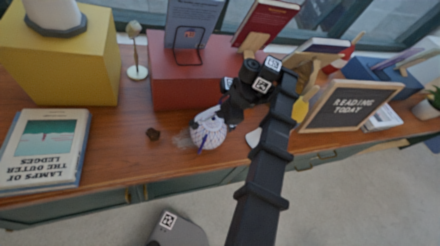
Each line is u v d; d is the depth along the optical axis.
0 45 0.494
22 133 0.565
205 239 0.933
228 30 1.162
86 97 0.695
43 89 0.631
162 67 0.682
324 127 0.973
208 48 0.810
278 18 0.676
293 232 1.219
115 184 0.613
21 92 0.694
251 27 0.704
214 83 0.750
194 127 0.646
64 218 0.863
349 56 1.167
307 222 1.278
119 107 0.763
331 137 0.988
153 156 0.694
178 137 0.761
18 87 0.701
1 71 0.717
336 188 1.484
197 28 0.669
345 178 1.559
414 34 1.743
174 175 0.678
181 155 0.724
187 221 0.954
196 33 0.693
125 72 0.864
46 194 0.555
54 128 0.595
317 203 1.373
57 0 0.505
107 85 0.665
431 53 1.149
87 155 0.638
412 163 1.868
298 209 1.310
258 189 0.236
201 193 1.199
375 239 1.343
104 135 0.688
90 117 0.687
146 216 1.056
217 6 0.594
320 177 1.500
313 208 1.344
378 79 1.182
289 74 0.409
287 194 1.349
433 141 2.145
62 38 0.558
